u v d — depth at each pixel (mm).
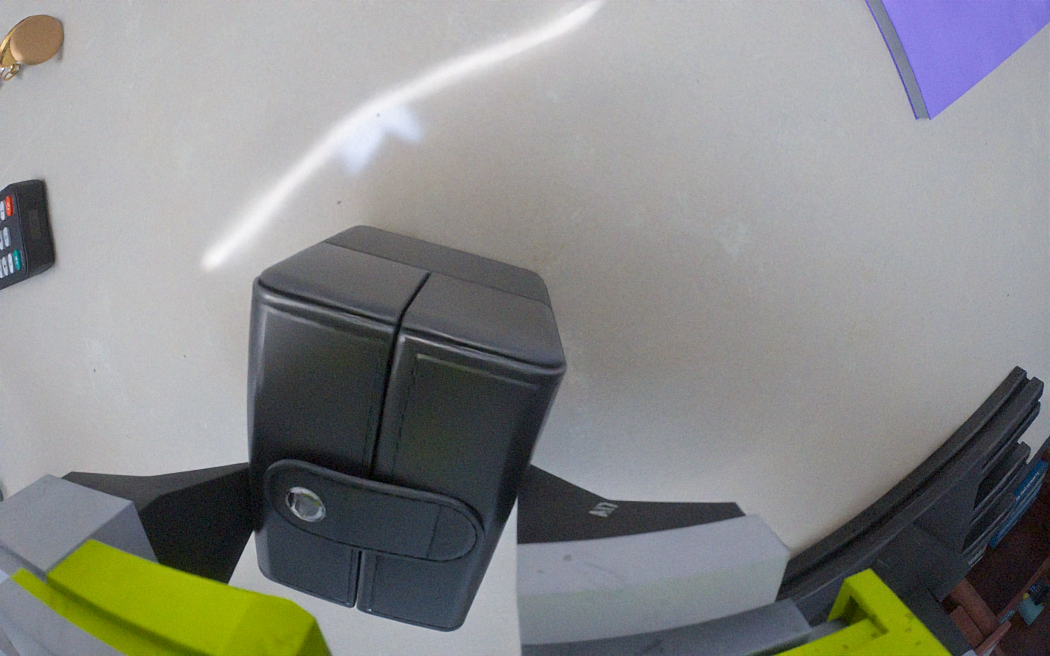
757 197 141
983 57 105
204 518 82
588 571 53
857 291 152
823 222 144
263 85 127
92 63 115
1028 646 363
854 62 123
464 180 140
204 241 143
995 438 152
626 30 125
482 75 129
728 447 173
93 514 53
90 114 123
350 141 135
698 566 50
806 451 176
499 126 135
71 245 141
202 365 159
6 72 106
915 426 176
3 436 182
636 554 55
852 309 155
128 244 142
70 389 165
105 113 124
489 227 145
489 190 141
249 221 142
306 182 138
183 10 114
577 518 71
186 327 154
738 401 166
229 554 88
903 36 109
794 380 164
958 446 171
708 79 129
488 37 125
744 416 168
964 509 157
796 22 120
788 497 184
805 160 137
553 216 144
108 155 130
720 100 131
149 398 165
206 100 127
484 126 135
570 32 125
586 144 137
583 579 51
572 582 51
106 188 134
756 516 59
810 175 138
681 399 165
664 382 162
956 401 173
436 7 122
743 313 154
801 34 122
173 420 168
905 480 185
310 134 134
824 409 169
